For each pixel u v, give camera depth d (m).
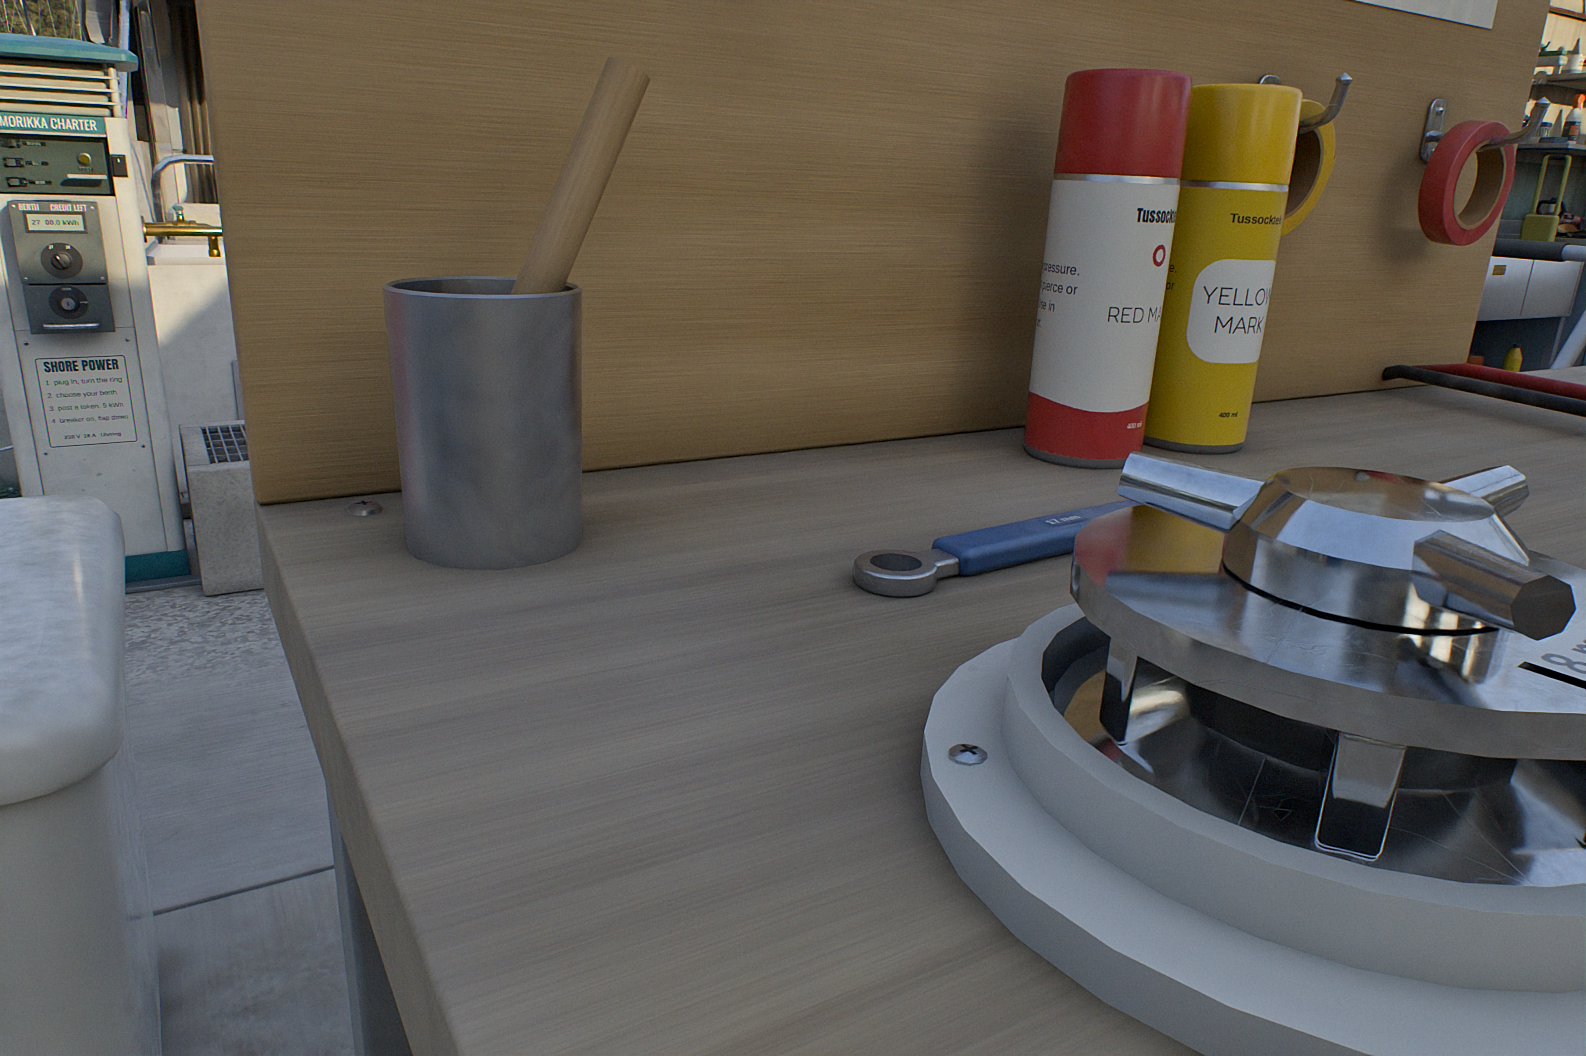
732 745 0.281
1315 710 0.192
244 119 0.412
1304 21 0.697
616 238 0.502
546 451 0.394
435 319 0.367
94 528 1.061
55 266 2.145
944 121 0.577
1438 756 0.211
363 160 0.438
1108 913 0.202
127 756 1.101
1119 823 0.212
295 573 0.385
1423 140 0.796
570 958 0.203
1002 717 0.273
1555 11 5.206
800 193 0.545
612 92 0.394
